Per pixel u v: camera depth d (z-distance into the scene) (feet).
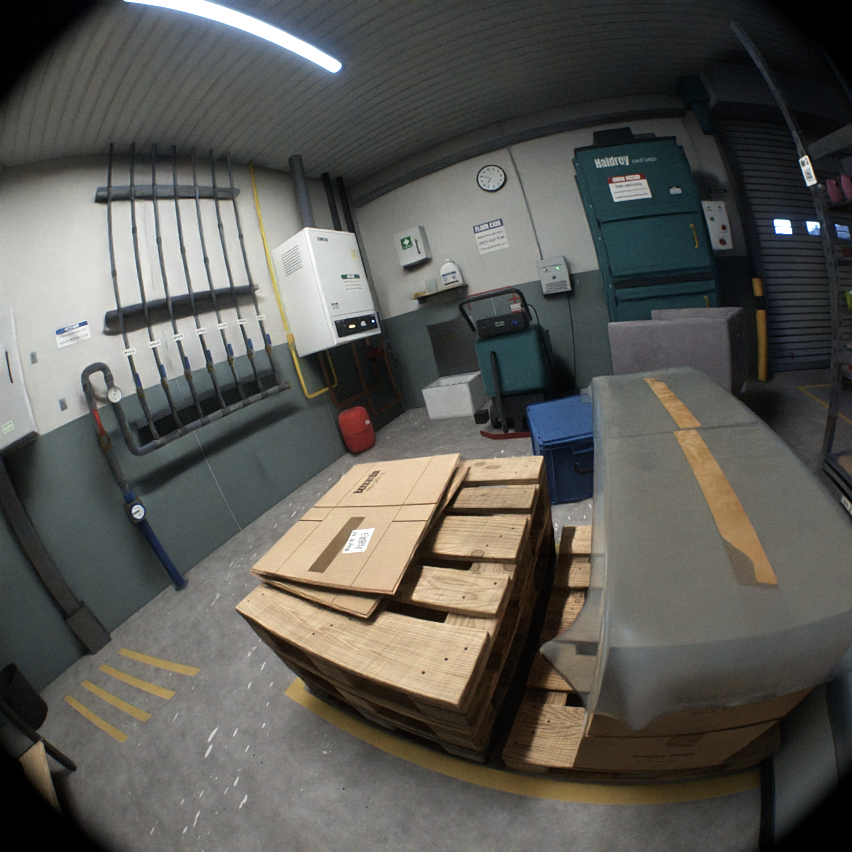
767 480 0.879
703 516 0.898
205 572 4.840
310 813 1.161
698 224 5.123
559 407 5.683
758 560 0.612
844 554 0.400
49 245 2.354
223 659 2.878
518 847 0.809
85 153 2.275
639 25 2.303
